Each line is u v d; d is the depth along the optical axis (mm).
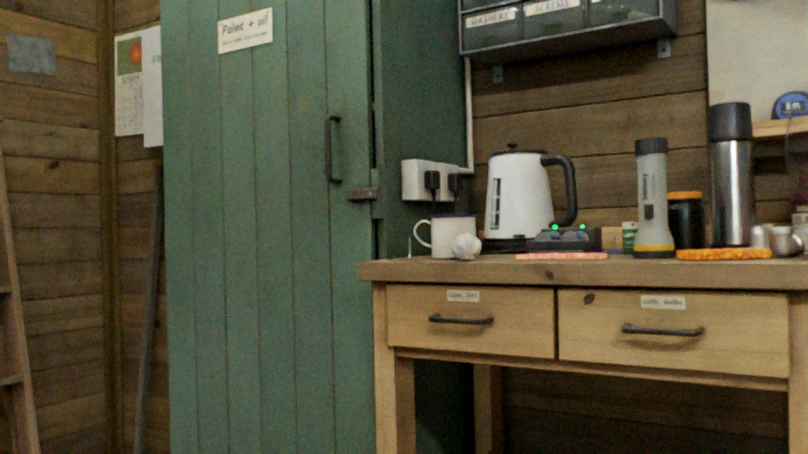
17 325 1954
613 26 1349
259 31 1523
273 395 1514
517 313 1086
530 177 1417
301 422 1470
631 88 1479
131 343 2422
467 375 1661
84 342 2374
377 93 1378
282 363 1498
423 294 1179
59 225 2307
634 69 1475
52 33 2302
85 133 2396
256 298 1539
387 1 1398
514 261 1078
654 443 1461
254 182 1539
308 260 1455
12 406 1967
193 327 1653
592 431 1533
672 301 959
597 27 1366
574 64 1547
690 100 1415
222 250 1596
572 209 1387
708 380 954
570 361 1060
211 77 1610
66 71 2342
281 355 1500
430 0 1551
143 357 2221
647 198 1057
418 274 1168
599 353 1016
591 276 1007
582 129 1538
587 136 1532
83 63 2396
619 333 1000
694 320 944
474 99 1683
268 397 1522
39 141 2255
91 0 2428
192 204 1653
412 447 1278
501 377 1626
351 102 1389
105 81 2459
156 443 2354
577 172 1545
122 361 2450
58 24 2321
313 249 1447
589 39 1437
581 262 1016
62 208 2318
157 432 2350
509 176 1422
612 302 1005
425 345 1178
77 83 2375
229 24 1574
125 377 2442
